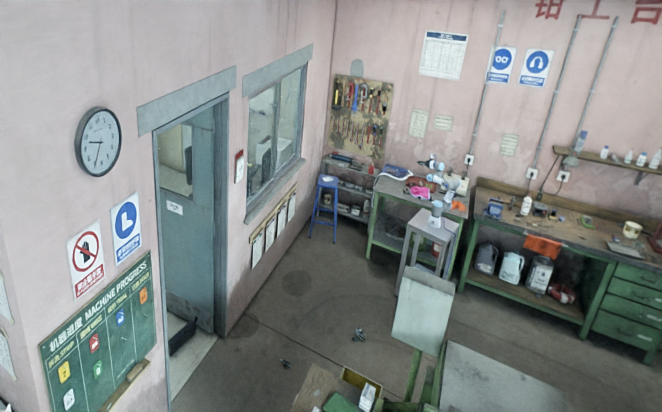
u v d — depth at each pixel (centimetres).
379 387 307.3
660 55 372.8
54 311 210.1
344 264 506.3
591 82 402.8
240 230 392.6
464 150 482.7
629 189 410.2
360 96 531.6
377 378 370.3
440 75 474.4
